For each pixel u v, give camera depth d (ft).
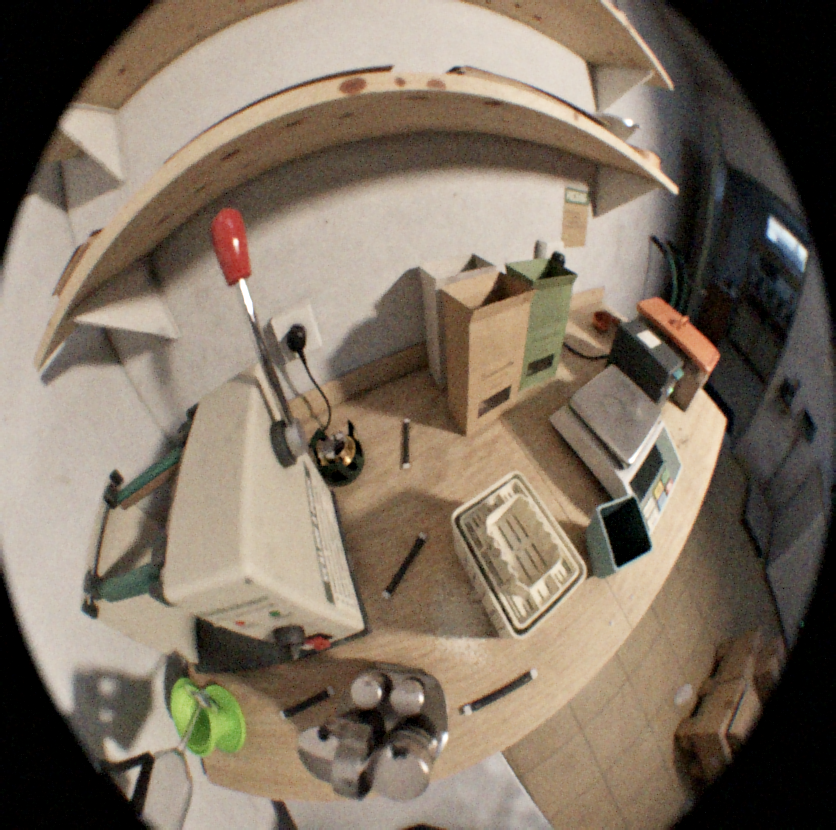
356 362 1.951
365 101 0.488
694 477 1.037
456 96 0.521
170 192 0.376
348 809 0.555
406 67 0.821
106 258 0.307
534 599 0.747
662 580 0.783
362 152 1.115
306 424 1.963
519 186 1.538
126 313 0.656
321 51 0.607
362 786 0.292
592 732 1.540
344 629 0.827
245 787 0.353
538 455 1.489
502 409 1.709
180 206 0.560
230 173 0.625
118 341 0.895
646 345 1.343
